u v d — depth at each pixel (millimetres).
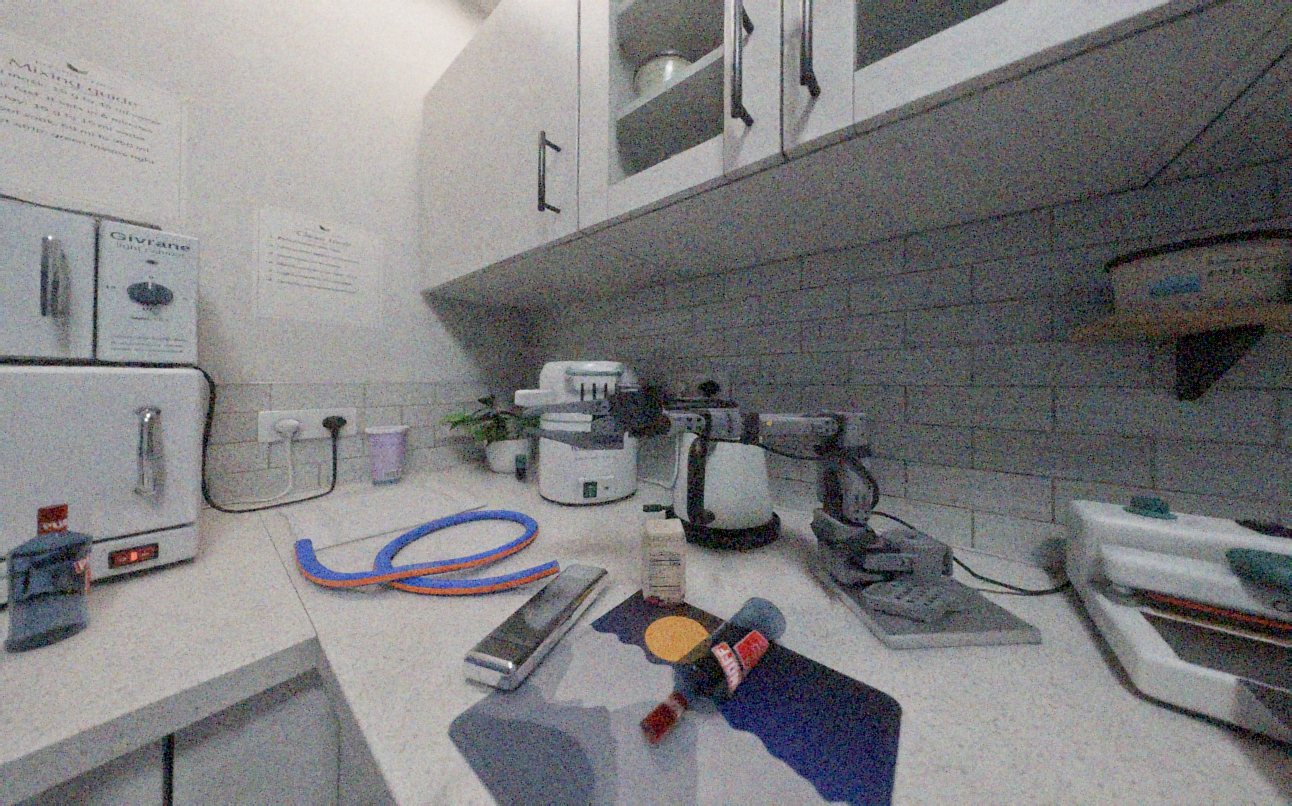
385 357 871
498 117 682
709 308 753
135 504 415
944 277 517
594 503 682
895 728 240
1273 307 286
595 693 266
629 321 891
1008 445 475
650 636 325
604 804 196
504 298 969
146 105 608
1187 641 270
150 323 454
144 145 606
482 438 827
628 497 718
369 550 490
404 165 903
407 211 907
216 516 611
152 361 457
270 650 308
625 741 230
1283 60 248
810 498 626
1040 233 459
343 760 344
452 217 800
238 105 689
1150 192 406
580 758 220
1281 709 214
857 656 304
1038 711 254
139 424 399
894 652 309
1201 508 383
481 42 727
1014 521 470
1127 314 332
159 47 619
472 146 746
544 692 266
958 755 223
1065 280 445
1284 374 355
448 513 618
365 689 270
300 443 749
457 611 361
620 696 263
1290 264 305
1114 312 421
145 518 420
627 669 288
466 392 1012
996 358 483
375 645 315
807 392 631
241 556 473
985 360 489
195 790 286
